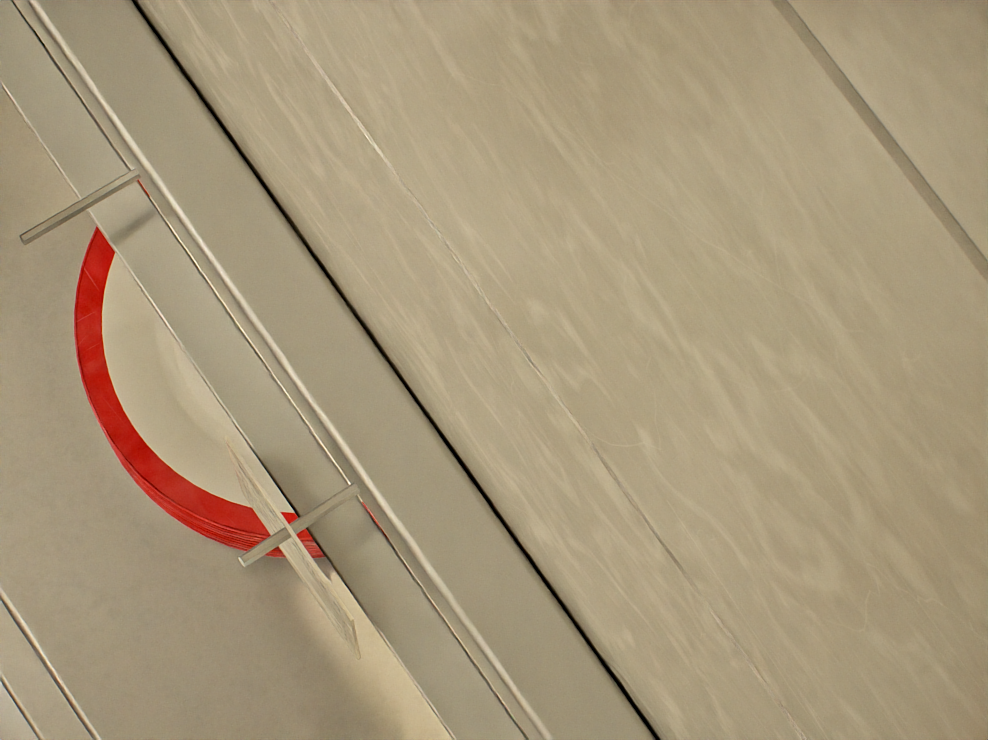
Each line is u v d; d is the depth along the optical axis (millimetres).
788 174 381
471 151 559
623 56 419
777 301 424
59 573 1203
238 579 1205
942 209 338
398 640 863
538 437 693
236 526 1144
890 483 429
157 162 859
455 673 861
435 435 840
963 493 398
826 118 353
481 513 834
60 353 1228
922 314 366
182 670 1194
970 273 340
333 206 766
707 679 686
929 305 361
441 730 1190
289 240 853
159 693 1191
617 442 605
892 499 434
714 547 580
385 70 587
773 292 423
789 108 364
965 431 380
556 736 817
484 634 824
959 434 383
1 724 1707
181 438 1161
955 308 353
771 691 624
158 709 1189
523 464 740
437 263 672
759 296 432
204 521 1150
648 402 552
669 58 398
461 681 861
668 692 754
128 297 1174
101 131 903
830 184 368
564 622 826
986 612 424
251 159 857
